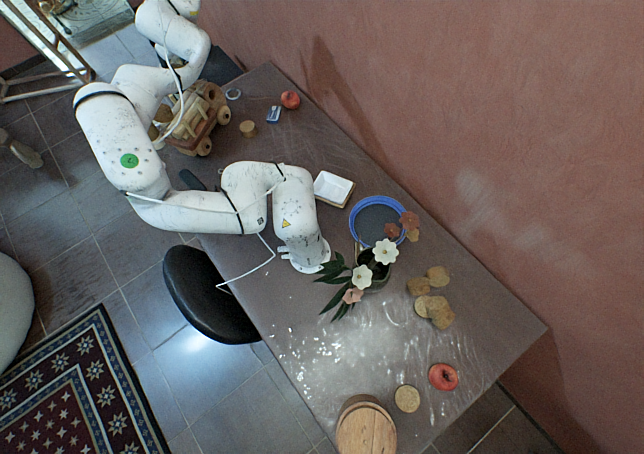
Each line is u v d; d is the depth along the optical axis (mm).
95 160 2093
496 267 848
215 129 1126
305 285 886
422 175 865
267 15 1035
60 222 1924
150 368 1564
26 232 1911
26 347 1642
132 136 496
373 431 600
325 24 798
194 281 891
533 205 606
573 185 511
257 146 1085
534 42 426
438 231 923
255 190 619
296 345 825
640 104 374
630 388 706
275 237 948
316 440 1403
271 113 1113
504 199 661
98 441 1450
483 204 728
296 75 1144
